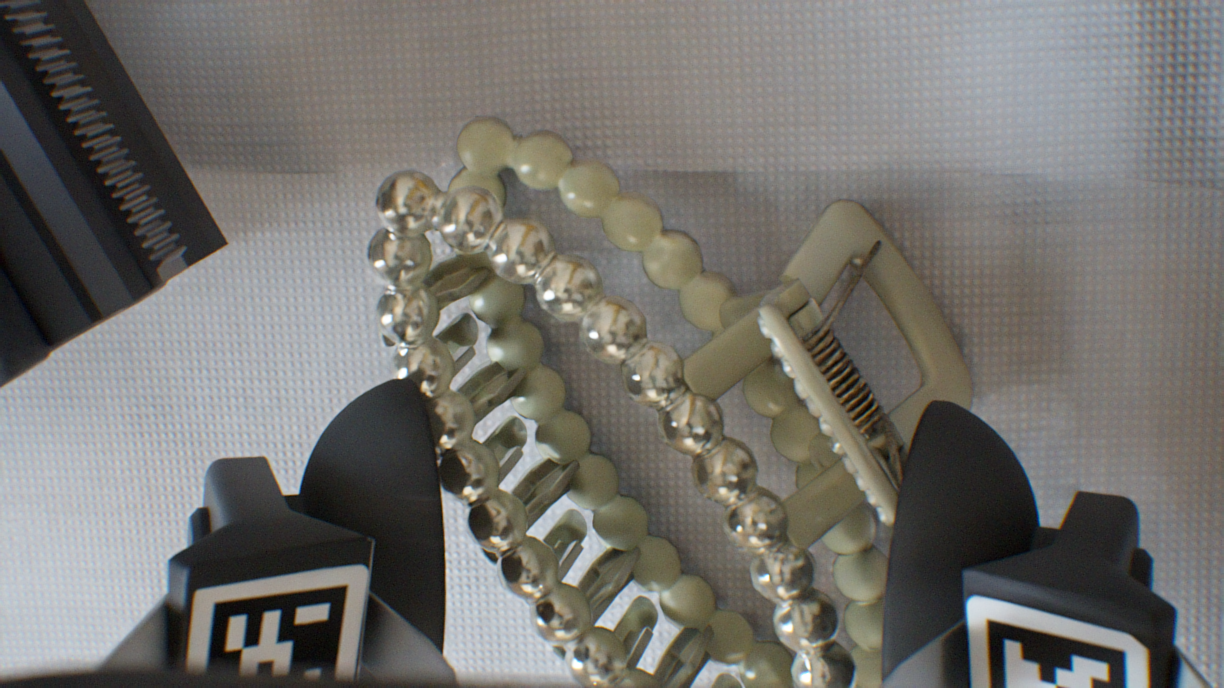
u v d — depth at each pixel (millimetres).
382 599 192
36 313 194
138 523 265
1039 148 226
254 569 168
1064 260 230
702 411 206
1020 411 236
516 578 221
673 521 250
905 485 192
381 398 203
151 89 246
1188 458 234
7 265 194
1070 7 221
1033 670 170
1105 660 165
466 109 239
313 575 172
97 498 265
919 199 231
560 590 223
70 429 263
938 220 231
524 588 221
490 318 239
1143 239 227
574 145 237
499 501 221
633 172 237
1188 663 162
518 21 234
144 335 257
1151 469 236
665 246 227
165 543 266
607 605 241
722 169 235
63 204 187
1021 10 222
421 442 196
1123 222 227
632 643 234
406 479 193
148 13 243
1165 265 228
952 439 197
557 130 237
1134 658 163
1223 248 226
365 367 252
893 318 230
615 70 233
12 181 189
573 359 246
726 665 247
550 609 222
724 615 247
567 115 236
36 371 261
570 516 246
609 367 245
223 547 169
